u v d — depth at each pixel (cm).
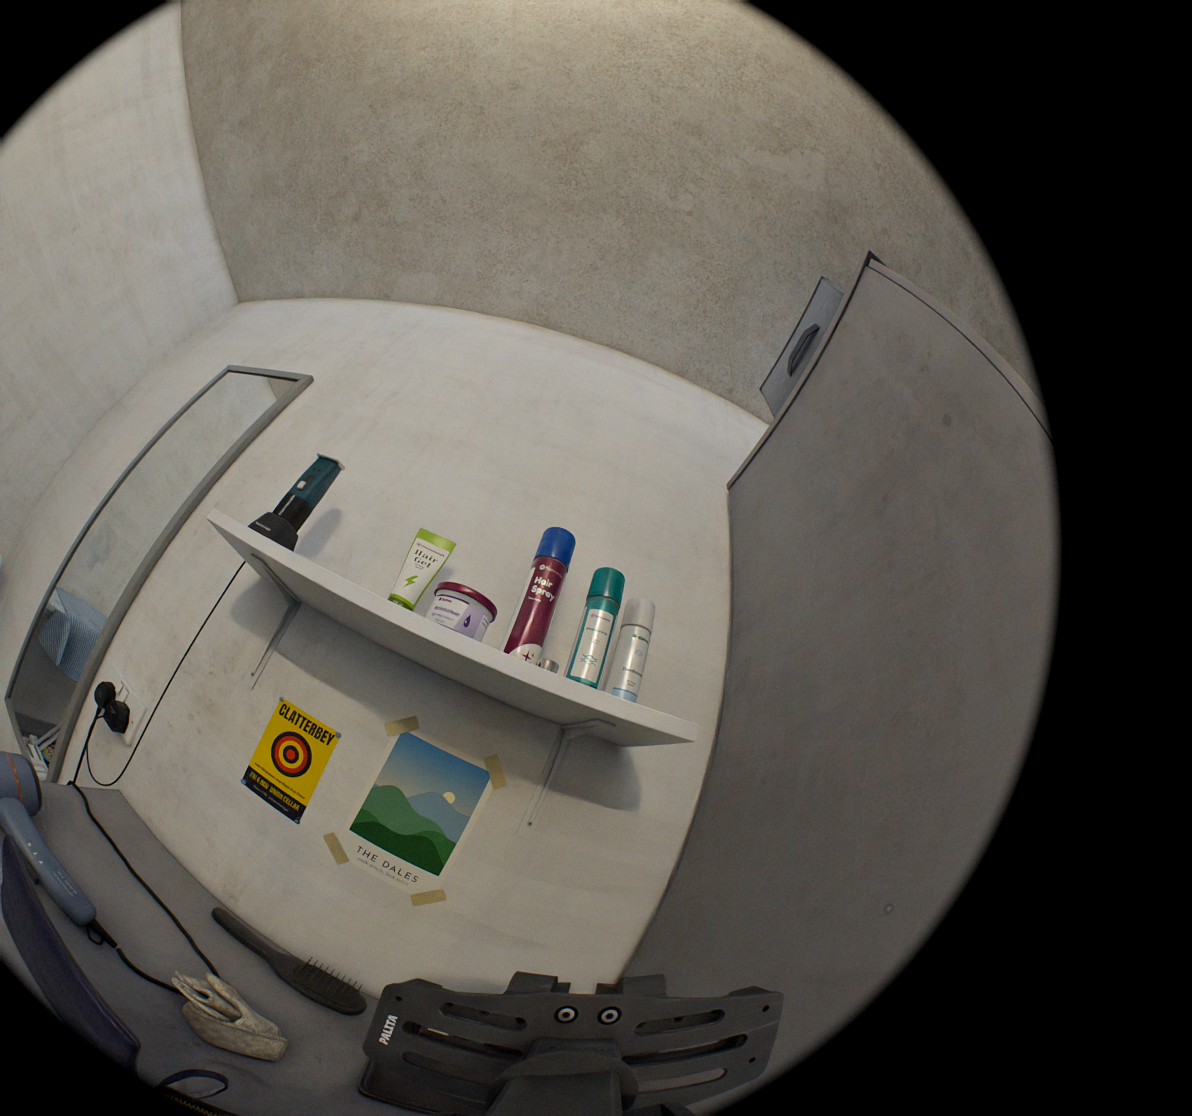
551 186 56.9
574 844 33.4
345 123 49.4
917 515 11.9
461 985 22.1
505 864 32.5
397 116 46.8
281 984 15.3
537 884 30.7
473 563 53.9
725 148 25.7
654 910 26.1
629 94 25.3
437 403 73.5
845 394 23.8
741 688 36.6
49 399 58.9
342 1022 12.7
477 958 24.8
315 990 15.9
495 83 33.4
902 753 7.4
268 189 72.9
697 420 74.6
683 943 16.8
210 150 53.0
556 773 38.3
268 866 30.4
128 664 43.0
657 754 38.6
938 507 8.9
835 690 19.1
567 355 86.2
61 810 15.0
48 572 51.5
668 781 36.4
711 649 45.8
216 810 33.5
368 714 42.6
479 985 22.0
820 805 13.9
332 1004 14.7
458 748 40.6
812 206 22.4
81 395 73.0
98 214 36.3
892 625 13.6
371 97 40.8
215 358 94.7
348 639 47.8
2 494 48.2
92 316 61.7
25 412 49.8
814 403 31.6
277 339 96.3
